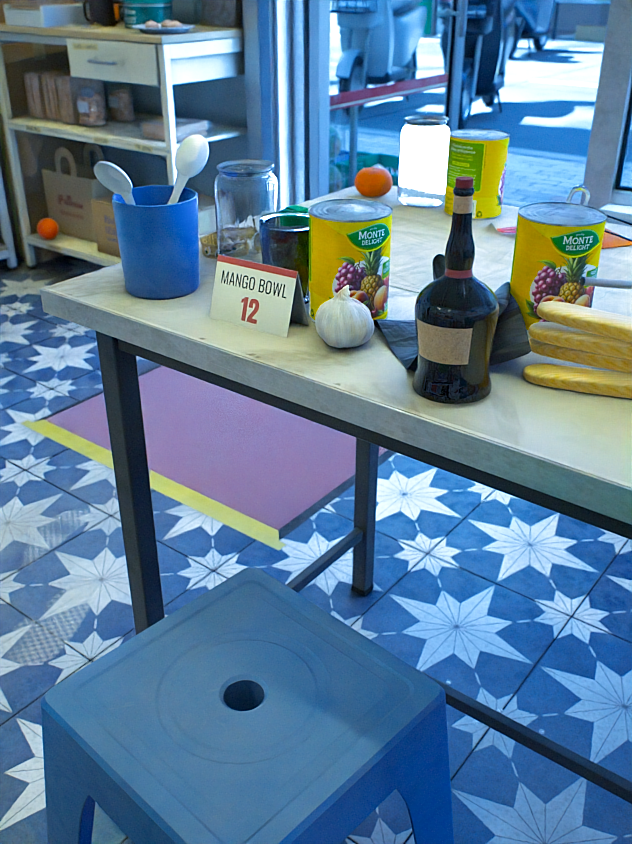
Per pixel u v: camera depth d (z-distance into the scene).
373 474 1.450
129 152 3.235
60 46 3.096
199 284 0.876
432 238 1.027
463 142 1.059
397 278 0.899
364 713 0.752
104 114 2.834
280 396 0.713
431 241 1.016
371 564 1.549
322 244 0.748
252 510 1.803
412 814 0.790
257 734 0.733
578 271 0.732
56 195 3.121
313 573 1.399
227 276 0.786
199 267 0.934
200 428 2.118
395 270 0.922
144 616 1.076
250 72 2.648
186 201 0.811
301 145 2.808
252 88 2.667
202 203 2.853
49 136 3.158
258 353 0.730
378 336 0.763
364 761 0.708
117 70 2.522
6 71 2.964
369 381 0.682
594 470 0.563
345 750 0.718
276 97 2.716
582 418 0.627
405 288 0.871
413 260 0.952
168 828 0.656
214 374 0.817
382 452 2.015
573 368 0.672
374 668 0.801
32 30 2.694
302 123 2.771
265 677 0.793
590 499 0.564
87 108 2.796
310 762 0.707
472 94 5.737
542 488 0.585
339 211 0.756
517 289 0.763
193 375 0.837
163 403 2.238
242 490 1.871
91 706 0.761
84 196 3.022
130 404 0.938
